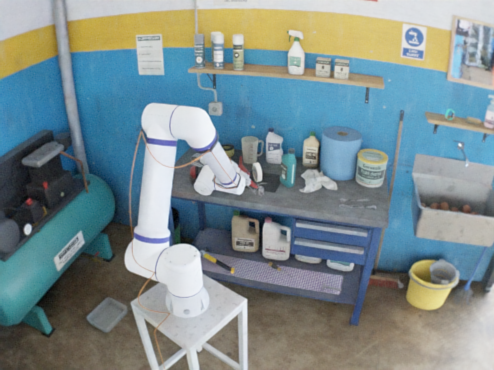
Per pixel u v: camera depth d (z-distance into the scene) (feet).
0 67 7.300
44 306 8.481
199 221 10.305
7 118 7.853
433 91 7.178
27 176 8.176
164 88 9.027
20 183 8.339
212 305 5.671
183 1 7.854
